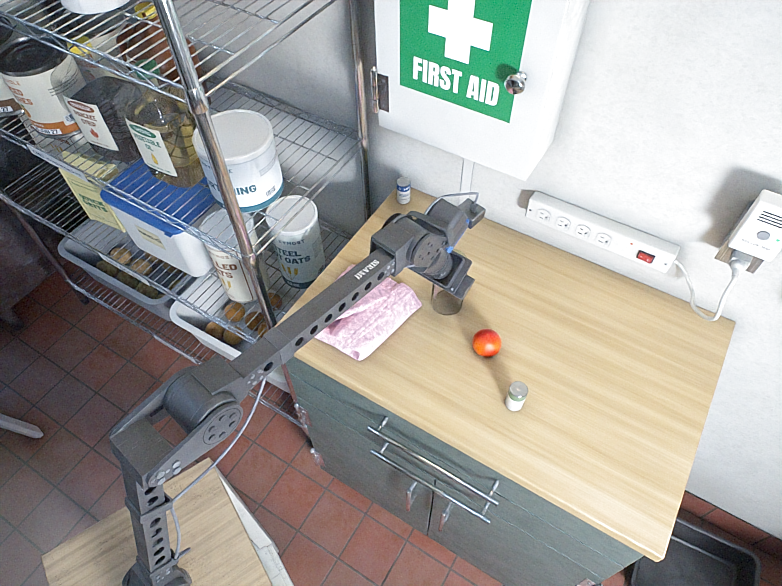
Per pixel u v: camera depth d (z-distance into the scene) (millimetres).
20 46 1289
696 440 1026
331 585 1702
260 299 1261
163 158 1186
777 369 1210
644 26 871
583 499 967
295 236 1409
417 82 1013
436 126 1063
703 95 897
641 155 1027
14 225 2008
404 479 1408
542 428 1043
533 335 1162
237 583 1025
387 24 960
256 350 737
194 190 1523
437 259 946
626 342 1150
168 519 1093
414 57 978
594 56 946
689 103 917
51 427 2009
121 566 1044
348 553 1754
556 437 1032
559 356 1132
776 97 843
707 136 939
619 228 1146
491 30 866
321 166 1568
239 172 1118
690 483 1701
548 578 1349
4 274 2054
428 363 1126
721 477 1595
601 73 960
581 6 854
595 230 1161
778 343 1160
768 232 908
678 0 822
